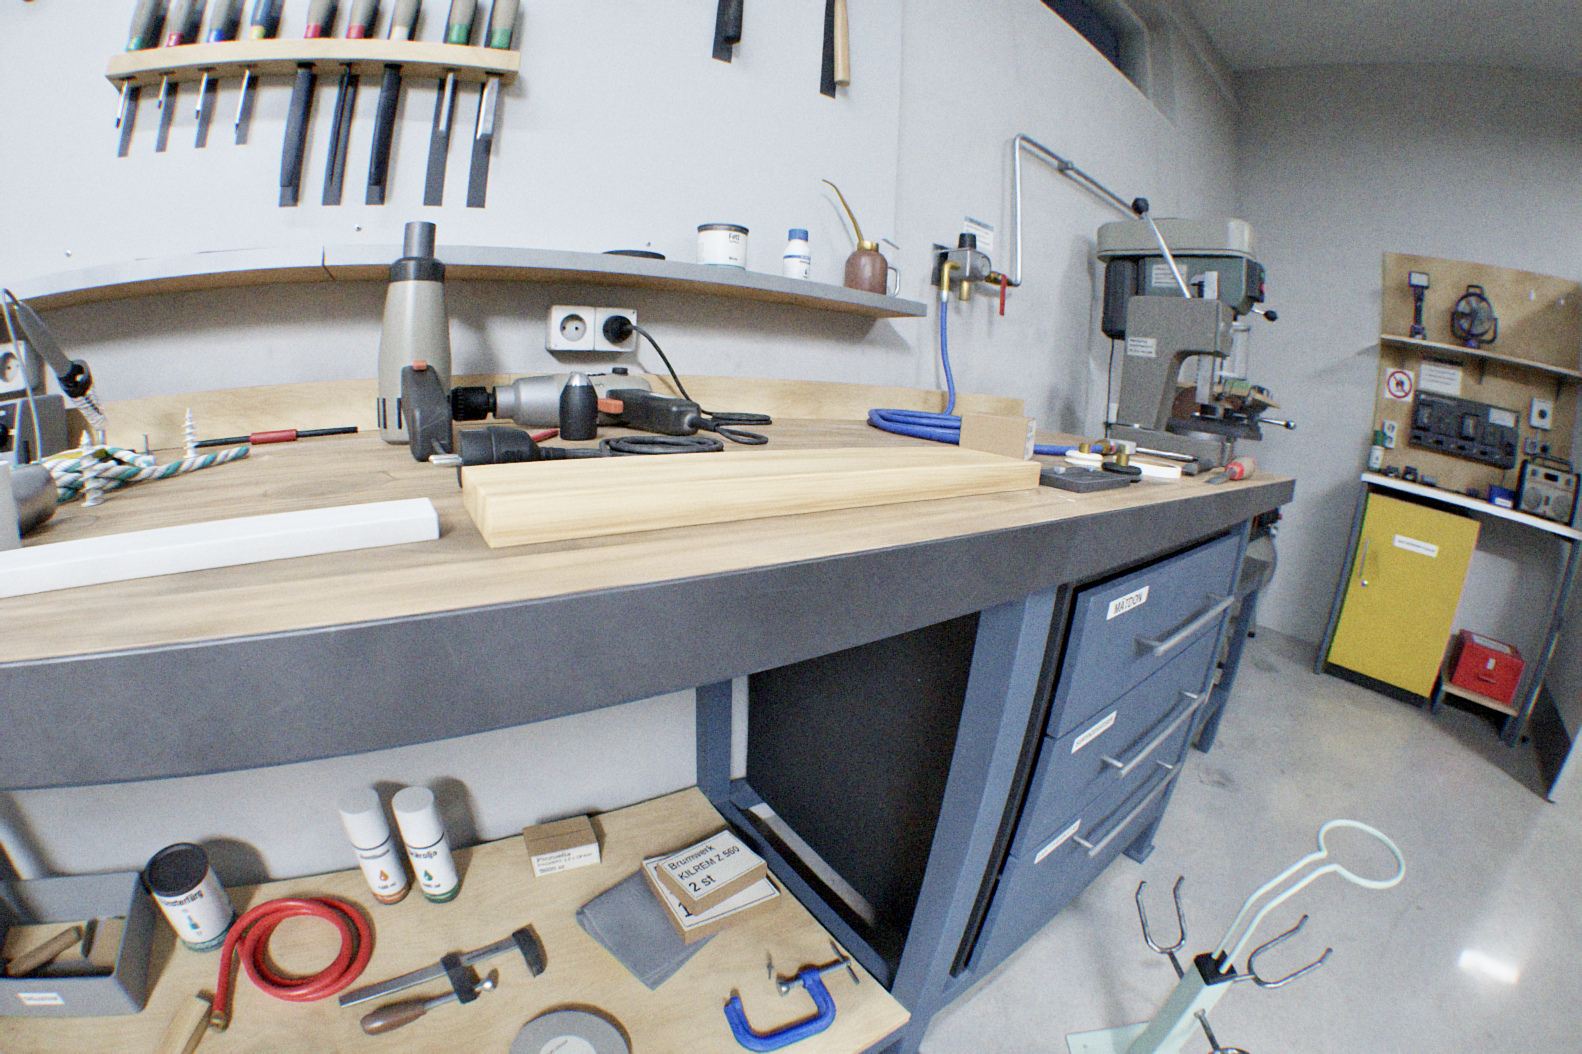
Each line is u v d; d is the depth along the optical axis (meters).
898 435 0.882
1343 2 1.242
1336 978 0.682
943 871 0.593
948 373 1.202
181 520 0.242
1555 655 1.194
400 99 0.579
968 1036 0.757
